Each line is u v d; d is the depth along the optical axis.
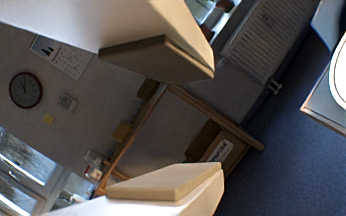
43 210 2.420
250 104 2.157
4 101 1.904
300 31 2.062
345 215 0.948
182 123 2.124
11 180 2.282
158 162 2.180
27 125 1.974
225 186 1.961
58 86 1.937
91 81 1.961
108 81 1.976
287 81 2.008
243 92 2.125
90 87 1.970
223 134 1.805
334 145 1.270
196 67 0.057
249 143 1.797
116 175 2.110
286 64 2.102
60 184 2.372
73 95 1.968
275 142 1.747
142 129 2.096
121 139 1.875
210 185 0.052
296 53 2.093
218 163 0.066
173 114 2.097
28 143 2.009
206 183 0.051
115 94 2.006
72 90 1.958
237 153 1.854
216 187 0.058
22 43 1.823
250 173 1.795
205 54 0.061
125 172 2.167
